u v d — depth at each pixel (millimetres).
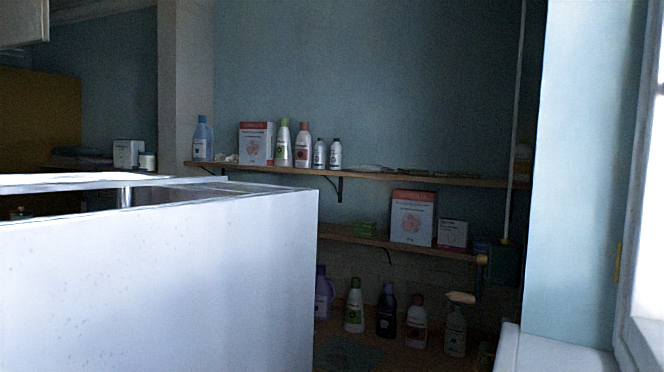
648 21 619
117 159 2614
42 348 510
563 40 723
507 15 1730
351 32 2081
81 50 3197
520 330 787
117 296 606
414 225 1745
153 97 2831
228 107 2508
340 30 2110
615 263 677
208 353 774
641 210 602
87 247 554
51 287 514
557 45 728
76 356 549
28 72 2890
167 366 692
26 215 2759
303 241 1055
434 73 1893
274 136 2184
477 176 1643
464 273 1878
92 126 3191
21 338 489
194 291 737
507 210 965
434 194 1698
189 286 726
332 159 1944
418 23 1914
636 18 671
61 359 531
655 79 585
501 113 1766
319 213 2242
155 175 1385
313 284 1116
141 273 635
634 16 672
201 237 740
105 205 3175
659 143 585
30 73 2902
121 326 616
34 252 494
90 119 3198
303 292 1076
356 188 2124
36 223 513
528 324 780
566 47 721
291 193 983
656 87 583
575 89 719
